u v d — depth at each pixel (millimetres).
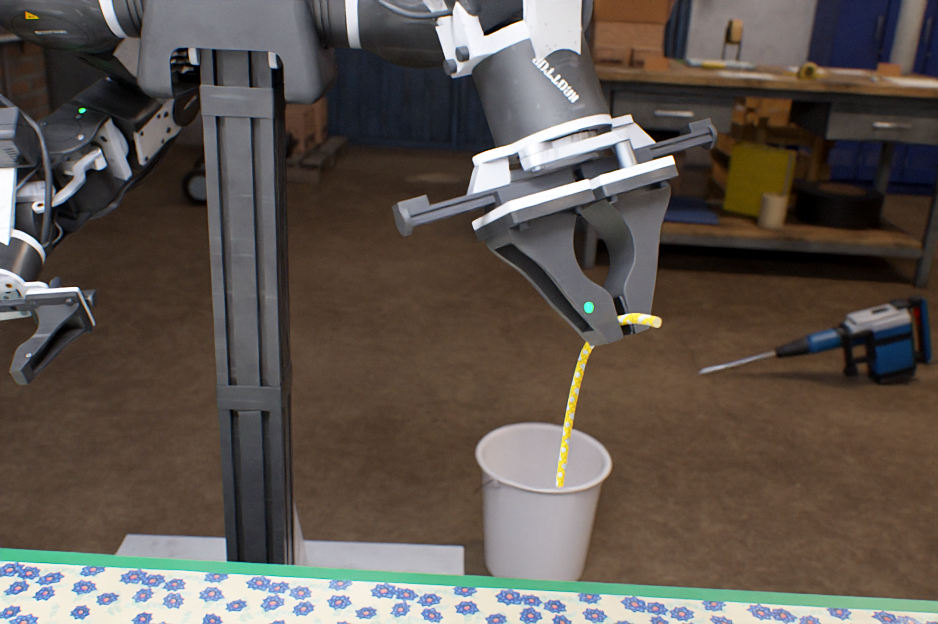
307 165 5242
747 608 730
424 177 5605
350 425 2499
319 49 741
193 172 4609
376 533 2023
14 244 784
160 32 718
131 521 2021
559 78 402
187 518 2042
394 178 5539
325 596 719
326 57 772
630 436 2516
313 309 3338
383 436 2449
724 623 711
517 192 408
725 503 2210
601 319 417
